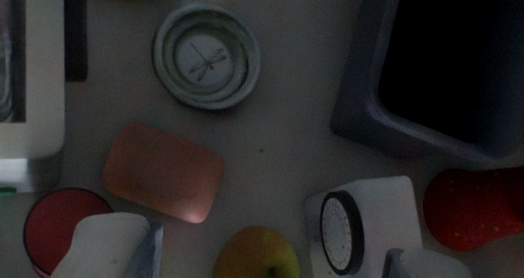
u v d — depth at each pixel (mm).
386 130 578
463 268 111
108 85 597
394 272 111
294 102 642
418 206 657
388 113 510
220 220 602
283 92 641
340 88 644
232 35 626
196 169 576
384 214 510
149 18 619
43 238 369
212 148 612
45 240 369
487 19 614
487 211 581
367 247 504
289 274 550
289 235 616
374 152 655
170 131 605
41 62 421
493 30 600
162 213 589
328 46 664
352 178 644
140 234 108
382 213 510
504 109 552
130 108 599
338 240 533
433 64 677
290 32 655
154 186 565
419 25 692
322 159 639
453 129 601
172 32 609
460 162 679
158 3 624
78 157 578
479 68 597
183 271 584
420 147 594
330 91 655
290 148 633
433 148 584
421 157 668
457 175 643
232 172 613
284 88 642
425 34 692
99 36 604
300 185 628
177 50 611
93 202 380
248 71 619
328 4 673
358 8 681
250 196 613
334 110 638
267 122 631
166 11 625
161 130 582
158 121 603
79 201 378
